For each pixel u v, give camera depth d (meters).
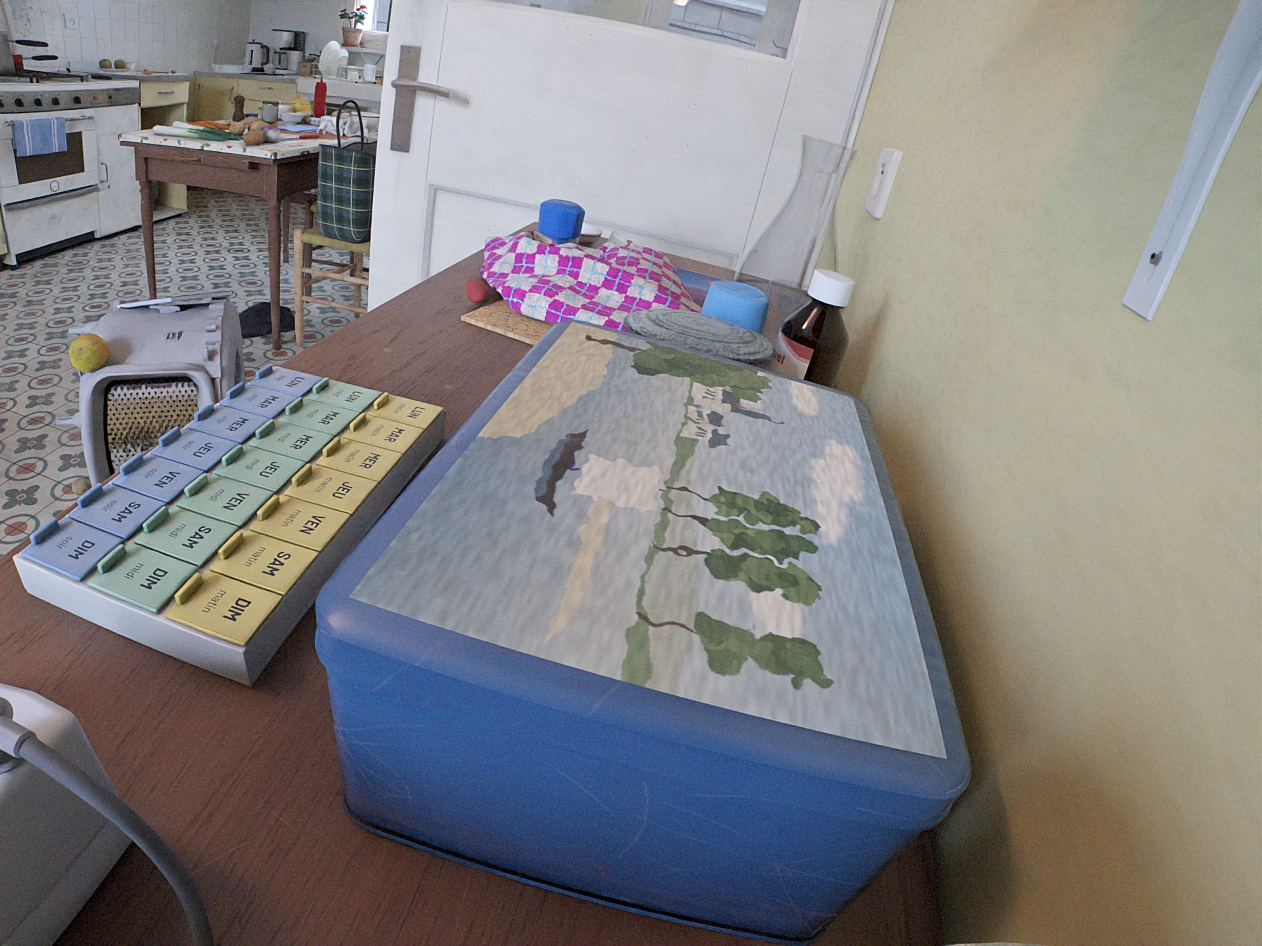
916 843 0.246
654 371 0.334
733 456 0.275
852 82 0.981
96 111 2.690
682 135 1.072
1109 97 0.255
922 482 0.404
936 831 0.264
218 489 0.304
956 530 0.339
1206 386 0.174
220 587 0.254
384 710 0.171
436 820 0.197
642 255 0.776
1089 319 0.252
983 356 0.356
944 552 0.346
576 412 0.279
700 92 1.032
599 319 0.613
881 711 0.171
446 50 1.055
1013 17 0.387
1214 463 0.165
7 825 0.125
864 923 0.214
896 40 0.794
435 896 0.196
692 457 0.267
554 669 0.162
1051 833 0.190
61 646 0.231
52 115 2.446
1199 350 0.180
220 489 0.304
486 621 0.170
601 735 0.158
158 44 3.417
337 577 0.173
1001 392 0.324
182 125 2.037
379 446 0.367
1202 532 0.164
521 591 0.183
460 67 1.067
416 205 1.206
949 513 0.353
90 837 0.155
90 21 2.904
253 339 2.410
